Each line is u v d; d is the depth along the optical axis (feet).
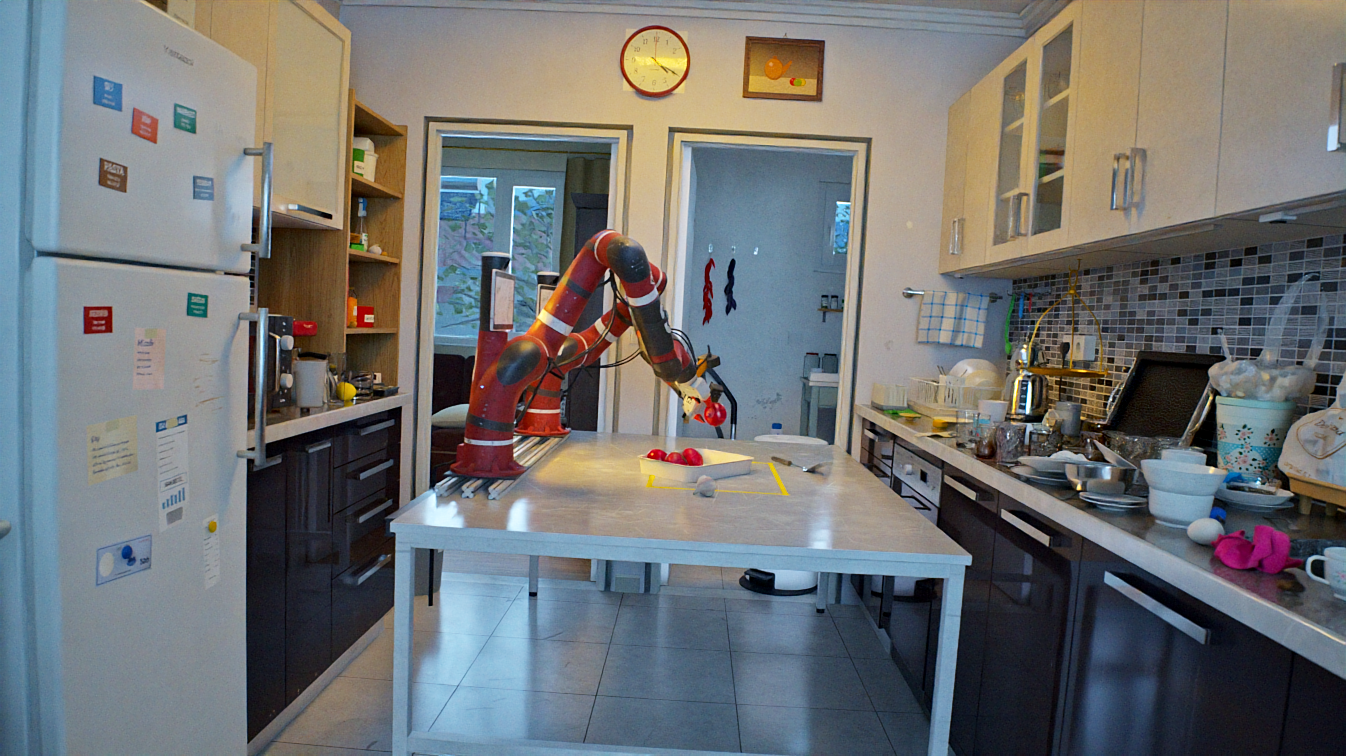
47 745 4.271
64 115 4.079
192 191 5.241
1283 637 3.183
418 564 11.670
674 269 12.224
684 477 8.498
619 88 11.952
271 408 7.440
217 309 5.620
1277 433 5.795
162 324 5.020
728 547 6.173
